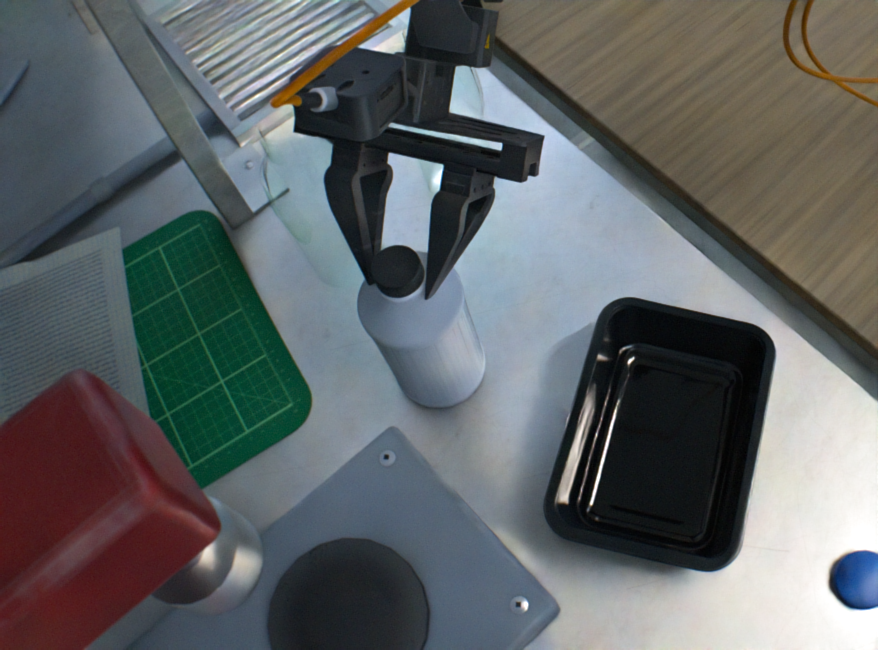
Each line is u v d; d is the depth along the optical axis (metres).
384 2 0.867
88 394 0.239
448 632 0.513
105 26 0.492
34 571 0.205
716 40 0.880
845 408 0.656
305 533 0.539
